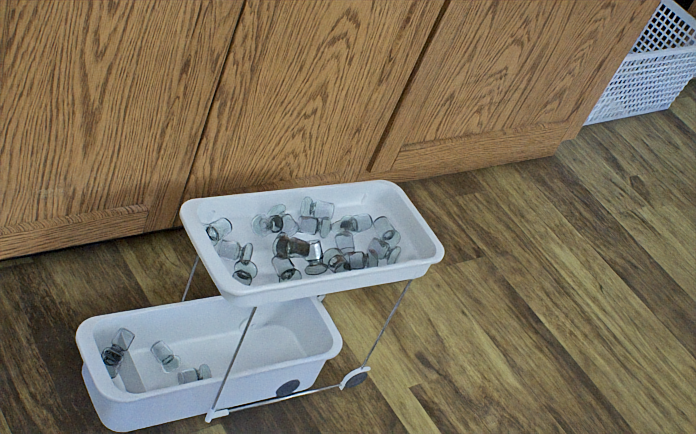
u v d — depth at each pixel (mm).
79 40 1311
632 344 2094
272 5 1447
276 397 1666
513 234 2230
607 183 2527
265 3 1436
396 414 1730
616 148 2673
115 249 1781
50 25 1269
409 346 1861
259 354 1713
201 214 1477
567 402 1899
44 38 1278
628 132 2761
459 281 2047
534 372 1928
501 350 1940
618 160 2630
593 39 2166
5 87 1301
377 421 1704
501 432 1785
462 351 1901
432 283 2013
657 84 2764
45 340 1587
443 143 2122
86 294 1684
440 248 1570
